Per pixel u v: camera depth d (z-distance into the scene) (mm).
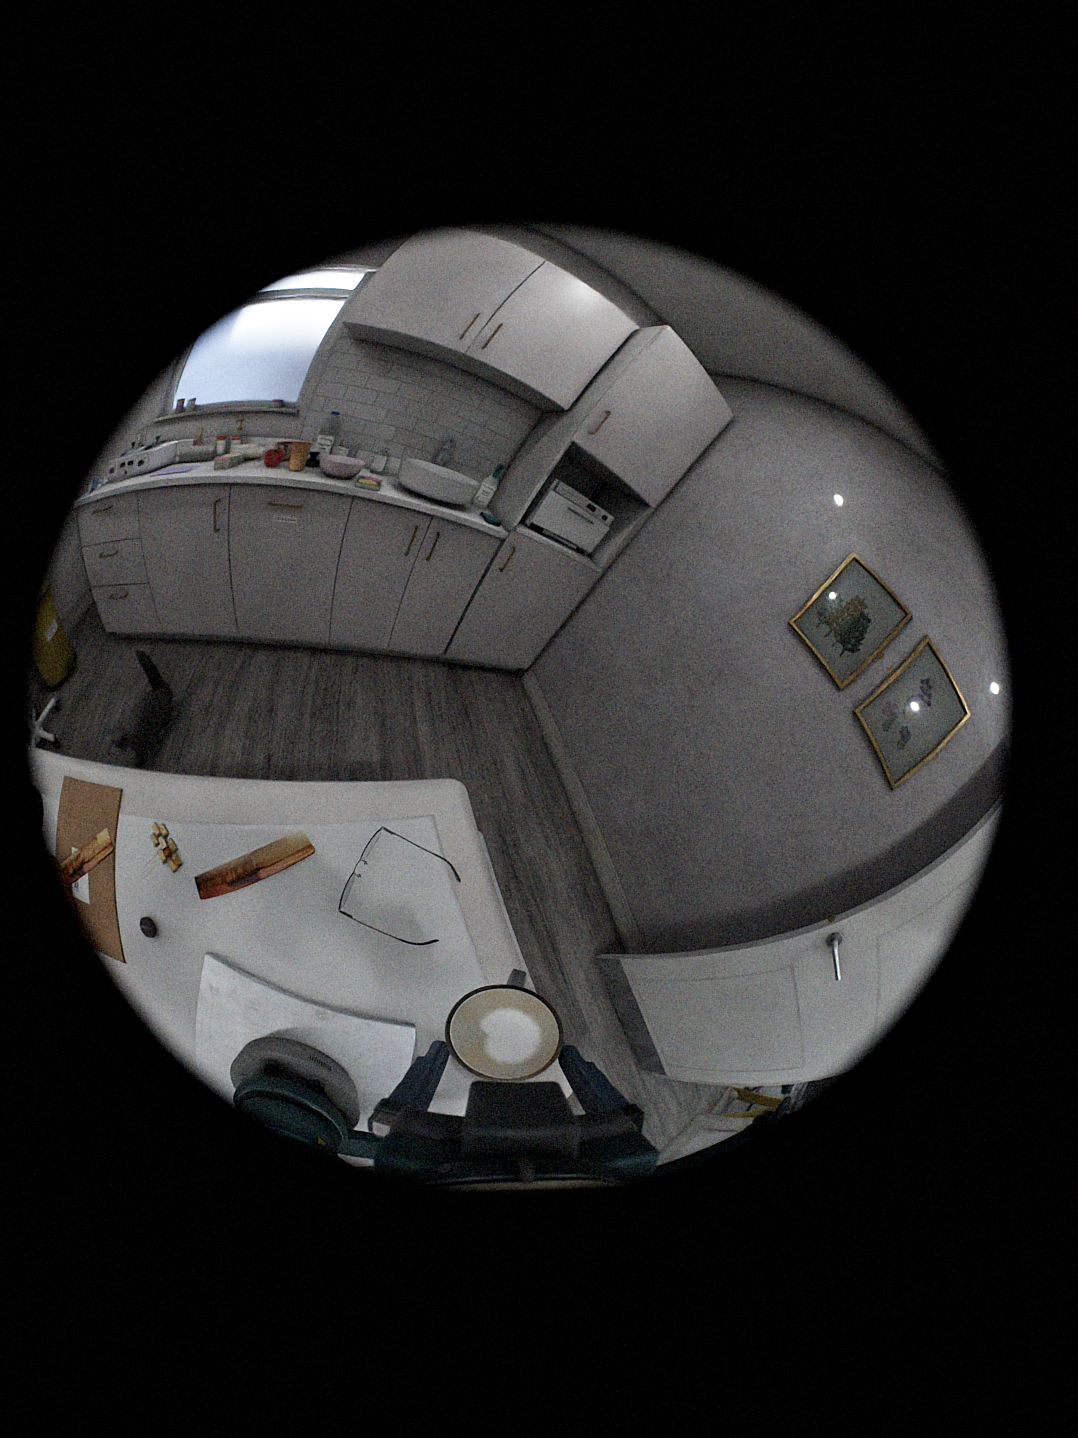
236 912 160
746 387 446
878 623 361
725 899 735
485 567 1144
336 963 196
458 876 345
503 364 498
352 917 246
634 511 1125
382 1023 160
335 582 951
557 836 1314
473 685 1667
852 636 451
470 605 1299
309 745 951
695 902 835
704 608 931
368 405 611
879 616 353
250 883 193
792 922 484
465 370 597
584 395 641
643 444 751
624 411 620
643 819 1121
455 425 832
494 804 1259
